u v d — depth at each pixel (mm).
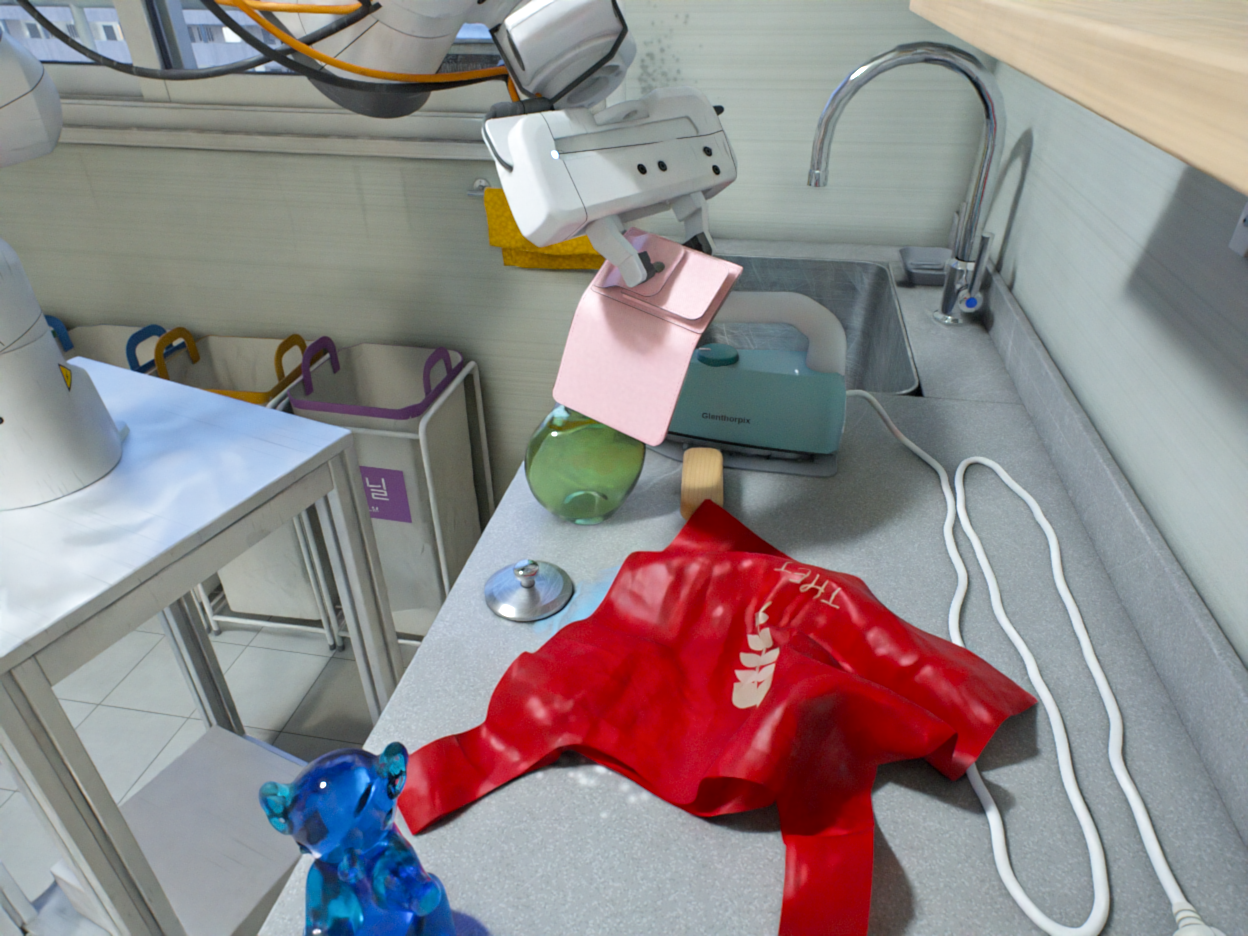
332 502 885
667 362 560
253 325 1696
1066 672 550
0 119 644
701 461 718
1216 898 421
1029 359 868
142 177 1563
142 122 1530
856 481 751
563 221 501
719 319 756
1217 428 529
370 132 1456
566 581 624
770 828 453
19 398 726
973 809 463
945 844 445
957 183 1294
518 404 1675
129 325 1757
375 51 525
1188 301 581
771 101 1282
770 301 740
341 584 959
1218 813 461
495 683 545
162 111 1511
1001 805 465
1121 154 722
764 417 761
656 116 574
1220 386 531
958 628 579
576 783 479
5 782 1491
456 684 545
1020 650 562
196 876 1070
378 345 1627
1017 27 269
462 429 1621
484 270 1529
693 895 422
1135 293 666
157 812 1151
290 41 478
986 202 988
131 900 754
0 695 601
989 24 308
